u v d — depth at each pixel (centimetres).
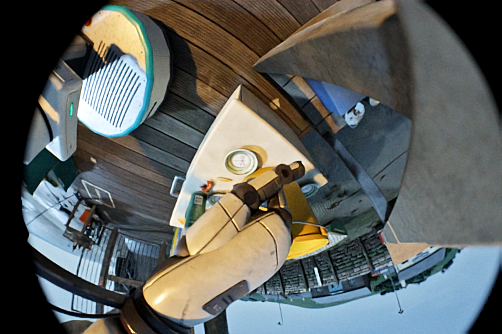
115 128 33.1
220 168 36.9
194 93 53.9
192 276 6.2
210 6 19.5
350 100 34.3
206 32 30.1
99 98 19.3
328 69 6.9
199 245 7.5
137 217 137.1
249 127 28.5
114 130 33.4
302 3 21.9
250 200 10.6
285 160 38.7
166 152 77.9
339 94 32.7
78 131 30.4
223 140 29.9
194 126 69.6
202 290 6.1
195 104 59.2
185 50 34.2
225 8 22.1
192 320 5.7
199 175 37.3
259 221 9.8
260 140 31.9
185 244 7.8
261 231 9.2
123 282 116.3
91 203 89.1
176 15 17.9
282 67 16.0
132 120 34.8
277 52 11.3
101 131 29.8
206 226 8.2
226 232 8.3
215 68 46.3
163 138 69.0
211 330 115.1
